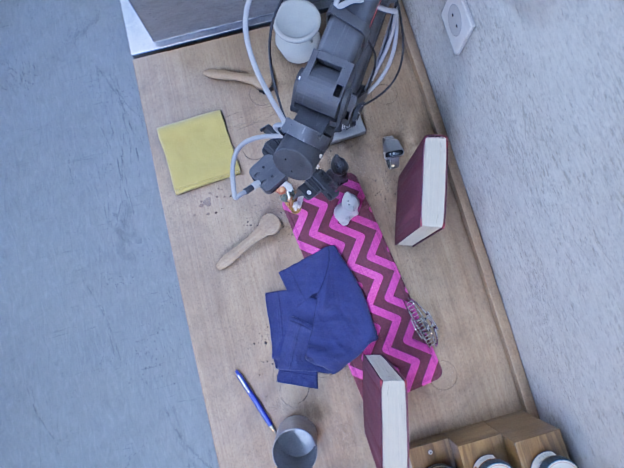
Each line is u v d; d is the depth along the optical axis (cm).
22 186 183.0
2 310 174.6
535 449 70.2
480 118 76.1
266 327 87.1
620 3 41.6
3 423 167.4
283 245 89.8
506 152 70.4
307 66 58.6
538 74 57.1
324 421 84.2
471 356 86.1
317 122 62.7
